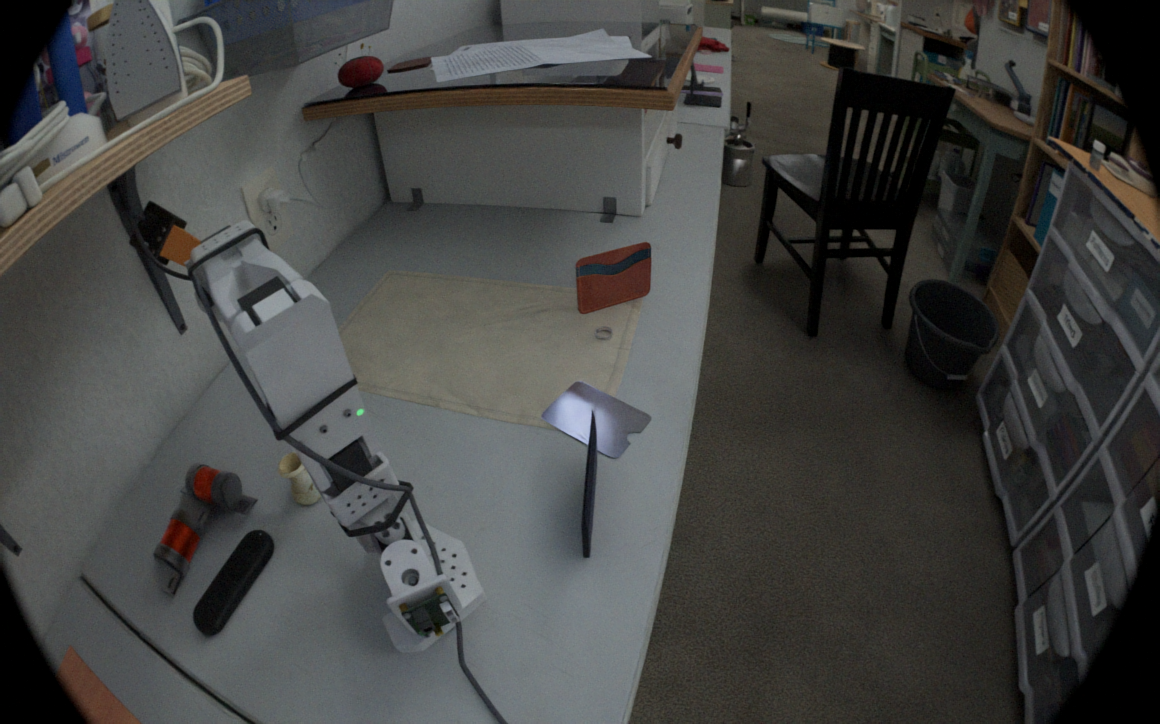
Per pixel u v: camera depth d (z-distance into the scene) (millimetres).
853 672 894
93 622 327
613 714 317
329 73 710
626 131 743
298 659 342
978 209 1645
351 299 707
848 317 1776
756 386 1556
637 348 601
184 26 312
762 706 876
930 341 1392
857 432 1391
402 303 689
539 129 776
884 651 913
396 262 771
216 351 605
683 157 1018
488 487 473
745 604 1061
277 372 254
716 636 1012
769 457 1360
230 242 310
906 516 1166
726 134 1181
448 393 562
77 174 219
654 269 717
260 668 331
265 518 445
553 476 479
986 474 1212
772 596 1067
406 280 730
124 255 436
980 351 1262
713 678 940
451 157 844
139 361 478
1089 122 969
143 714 271
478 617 379
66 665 278
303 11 434
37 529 321
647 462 485
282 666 336
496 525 443
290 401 270
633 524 437
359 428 326
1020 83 1583
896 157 3030
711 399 1530
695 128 1157
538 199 857
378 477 353
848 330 1723
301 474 443
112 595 356
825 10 5588
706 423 1464
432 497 466
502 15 1144
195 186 521
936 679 826
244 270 311
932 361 1418
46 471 342
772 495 1270
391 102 628
